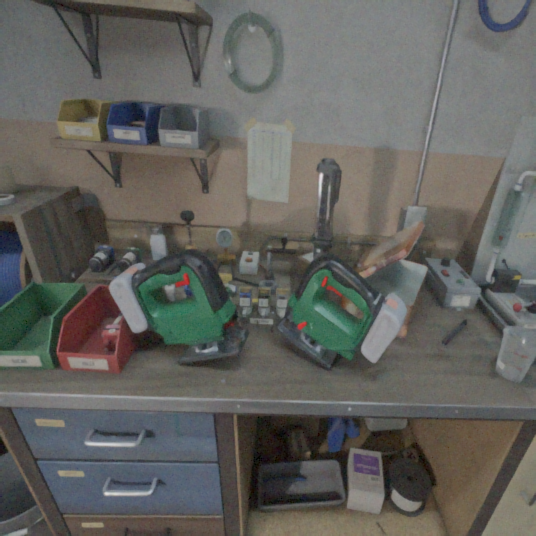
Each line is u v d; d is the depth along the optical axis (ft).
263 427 4.529
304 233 3.918
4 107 3.321
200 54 3.177
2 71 3.187
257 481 3.911
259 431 4.473
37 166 3.577
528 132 2.985
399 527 3.606
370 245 4.010
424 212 3.802
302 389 2.324
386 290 3.483
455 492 3.463
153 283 2.226
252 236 3.908
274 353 2.611
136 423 2.406
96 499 2.794
